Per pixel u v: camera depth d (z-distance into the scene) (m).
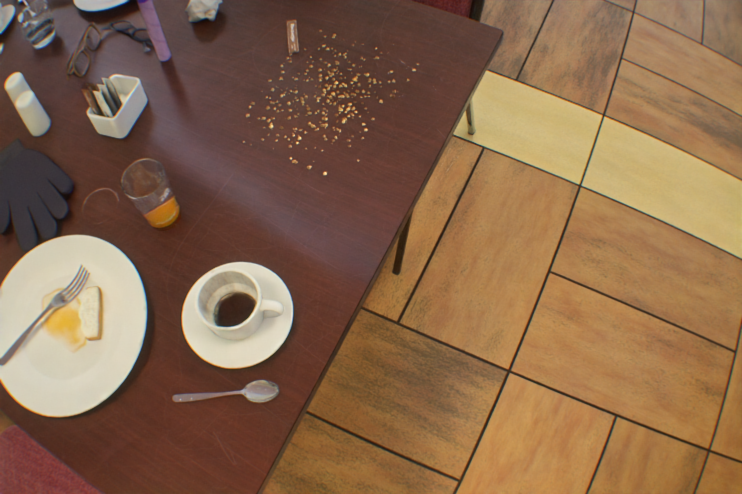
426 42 1.011
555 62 1.987
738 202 1.747
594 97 1.920
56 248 0.816
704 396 1.475
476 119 1.871
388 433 1.455
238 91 0.964
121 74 0.991
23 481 0.926
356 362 1.535
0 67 1.029
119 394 0.745
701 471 1.383
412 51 1.001
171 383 0.754
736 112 1.919
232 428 0.729
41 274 0.806
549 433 1.449
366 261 0.830
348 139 0.919
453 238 1.689
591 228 1.703
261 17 1.044
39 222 0.839
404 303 1.605
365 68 0.983
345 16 1.041
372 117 0.938
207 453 0.714
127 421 0.729
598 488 1.381
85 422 0.726
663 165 1.804
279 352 0.774
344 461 1.424
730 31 2.130
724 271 1.640
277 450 0.718
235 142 0.919
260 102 0.953
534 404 1.483
